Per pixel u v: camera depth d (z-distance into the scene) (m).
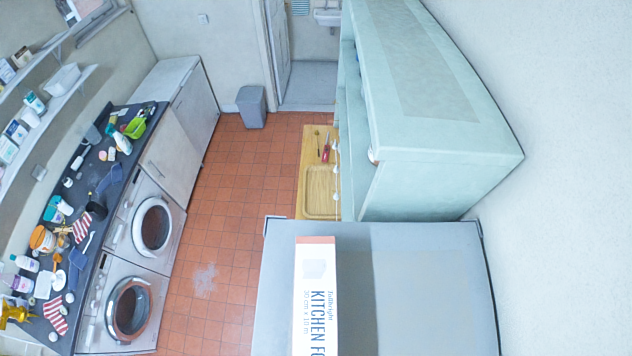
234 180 2.314
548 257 0.206
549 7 0.181
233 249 1.934
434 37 0.408
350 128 0.696
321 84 3.143
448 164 0.268
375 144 0.260
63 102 1.039
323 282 0.264
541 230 0.223
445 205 0.361
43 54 0.832
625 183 0.118
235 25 1.938
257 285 1.773
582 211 0.166
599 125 0.146
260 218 2.092
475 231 0.341
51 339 0.693
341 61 1.118
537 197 0.234
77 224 1.082
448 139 0.257
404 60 0.351
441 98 0.299
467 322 0.268
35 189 1.014
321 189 1.268
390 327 0.274
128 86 1.842
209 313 1.640
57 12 0.960
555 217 0.203
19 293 0.800
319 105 2.901
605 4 0.109
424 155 0.256
